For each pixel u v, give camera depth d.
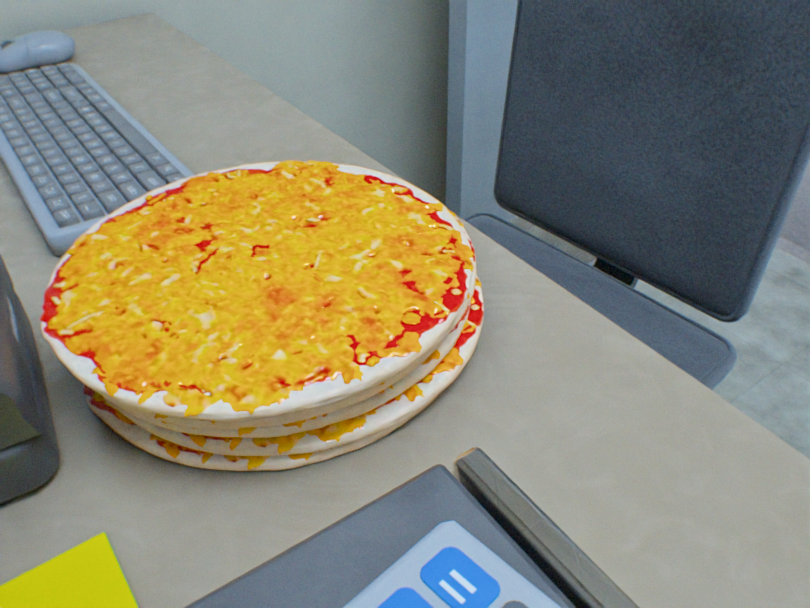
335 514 0.331
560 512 0.329
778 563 0.303
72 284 0.386
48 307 0.371
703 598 0.291
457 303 0.366
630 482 0.341
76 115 0.684
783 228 1.875
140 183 0.571
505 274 0.484
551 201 0.984
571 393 0.391
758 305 1.609
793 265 1.734
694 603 0.290
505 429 0.371
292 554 0.194
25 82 0.767
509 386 0.397
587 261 1.705
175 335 0.348
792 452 0.352
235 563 0.311
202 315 0.360
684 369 0.799
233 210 0.446
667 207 0.835
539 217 1.017
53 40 0.865
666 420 0.373
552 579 0.194
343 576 0.188
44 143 0.627
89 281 0.387
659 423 0.371
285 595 0.184
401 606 0.168
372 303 0.365
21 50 0.851
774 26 0.667
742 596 0.291
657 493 0.335
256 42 1.233
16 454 0.323
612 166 0.877
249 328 0.352
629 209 0.878
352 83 1.395
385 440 0.367
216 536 0.323
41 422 0.338
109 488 0.346
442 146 1.628
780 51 0.672
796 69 0.668
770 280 1.686
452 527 0.187
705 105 0.758
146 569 0.309
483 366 0.411
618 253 0.924
